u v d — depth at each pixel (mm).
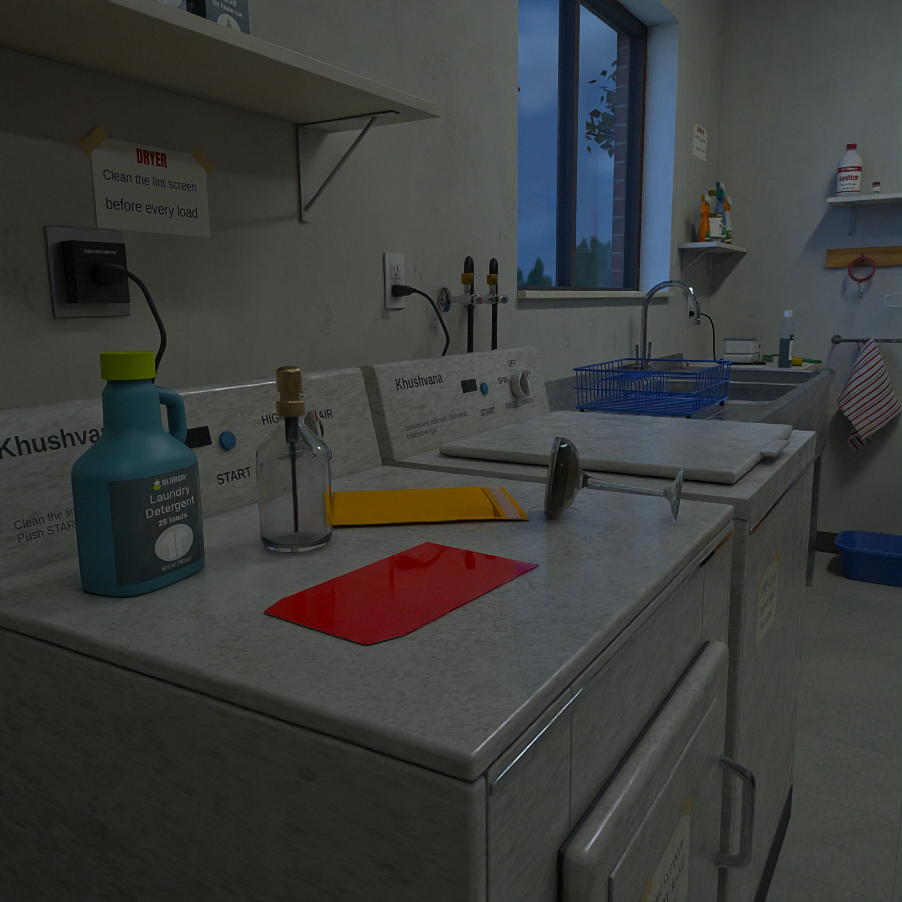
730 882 1295
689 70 3361
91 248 1078
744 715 1277
